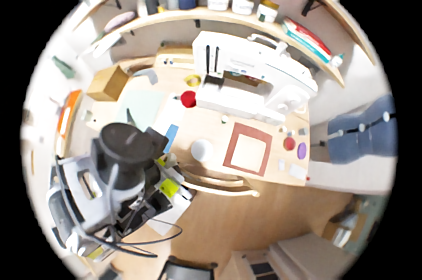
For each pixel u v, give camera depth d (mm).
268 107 402
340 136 327
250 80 541
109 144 65
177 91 520
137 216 295
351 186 295
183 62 537
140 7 152
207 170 1188
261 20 179
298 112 518
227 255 982
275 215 1090
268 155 472
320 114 661
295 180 452
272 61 214
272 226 1061
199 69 318
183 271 750
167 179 192
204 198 1135
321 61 183
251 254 903
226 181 536
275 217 1085
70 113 347
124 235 162
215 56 256
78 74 448
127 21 196
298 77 212
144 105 505
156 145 159
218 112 503
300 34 153
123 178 78
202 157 462
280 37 201
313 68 337
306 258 422
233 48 217
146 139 110
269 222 1074
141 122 489
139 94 517
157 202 489
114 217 56
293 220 1061
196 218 1091
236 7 172
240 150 473
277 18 200
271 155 473
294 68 216
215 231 1061
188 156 468
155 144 159
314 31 146
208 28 367
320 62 190
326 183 613
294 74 212
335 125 374
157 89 523
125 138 85
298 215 1072
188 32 403
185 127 489
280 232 1034
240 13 193
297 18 143
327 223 972
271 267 565
